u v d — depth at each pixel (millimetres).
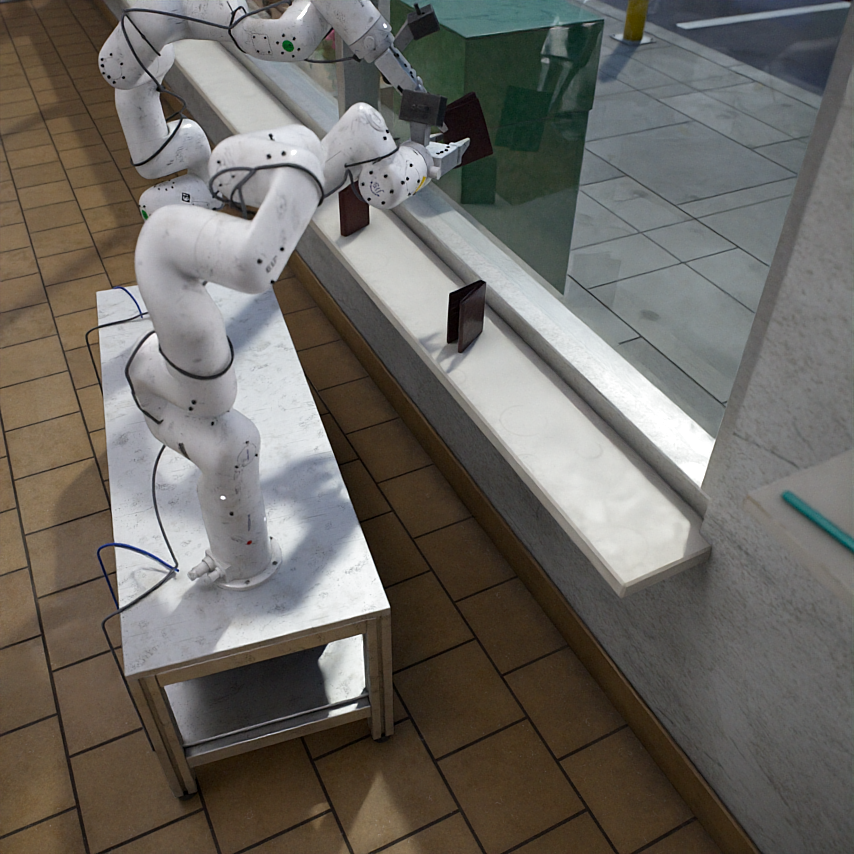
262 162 1003
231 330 1875
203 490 1217
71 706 1624
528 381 1519
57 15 5133
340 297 2487
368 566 1376
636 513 1279
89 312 2654
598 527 1256
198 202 1742
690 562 1226
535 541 1769
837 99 858
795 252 936
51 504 2028
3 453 2160
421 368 2068
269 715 1456
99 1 5111
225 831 1450
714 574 1244
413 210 1920
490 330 1639
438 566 1903
